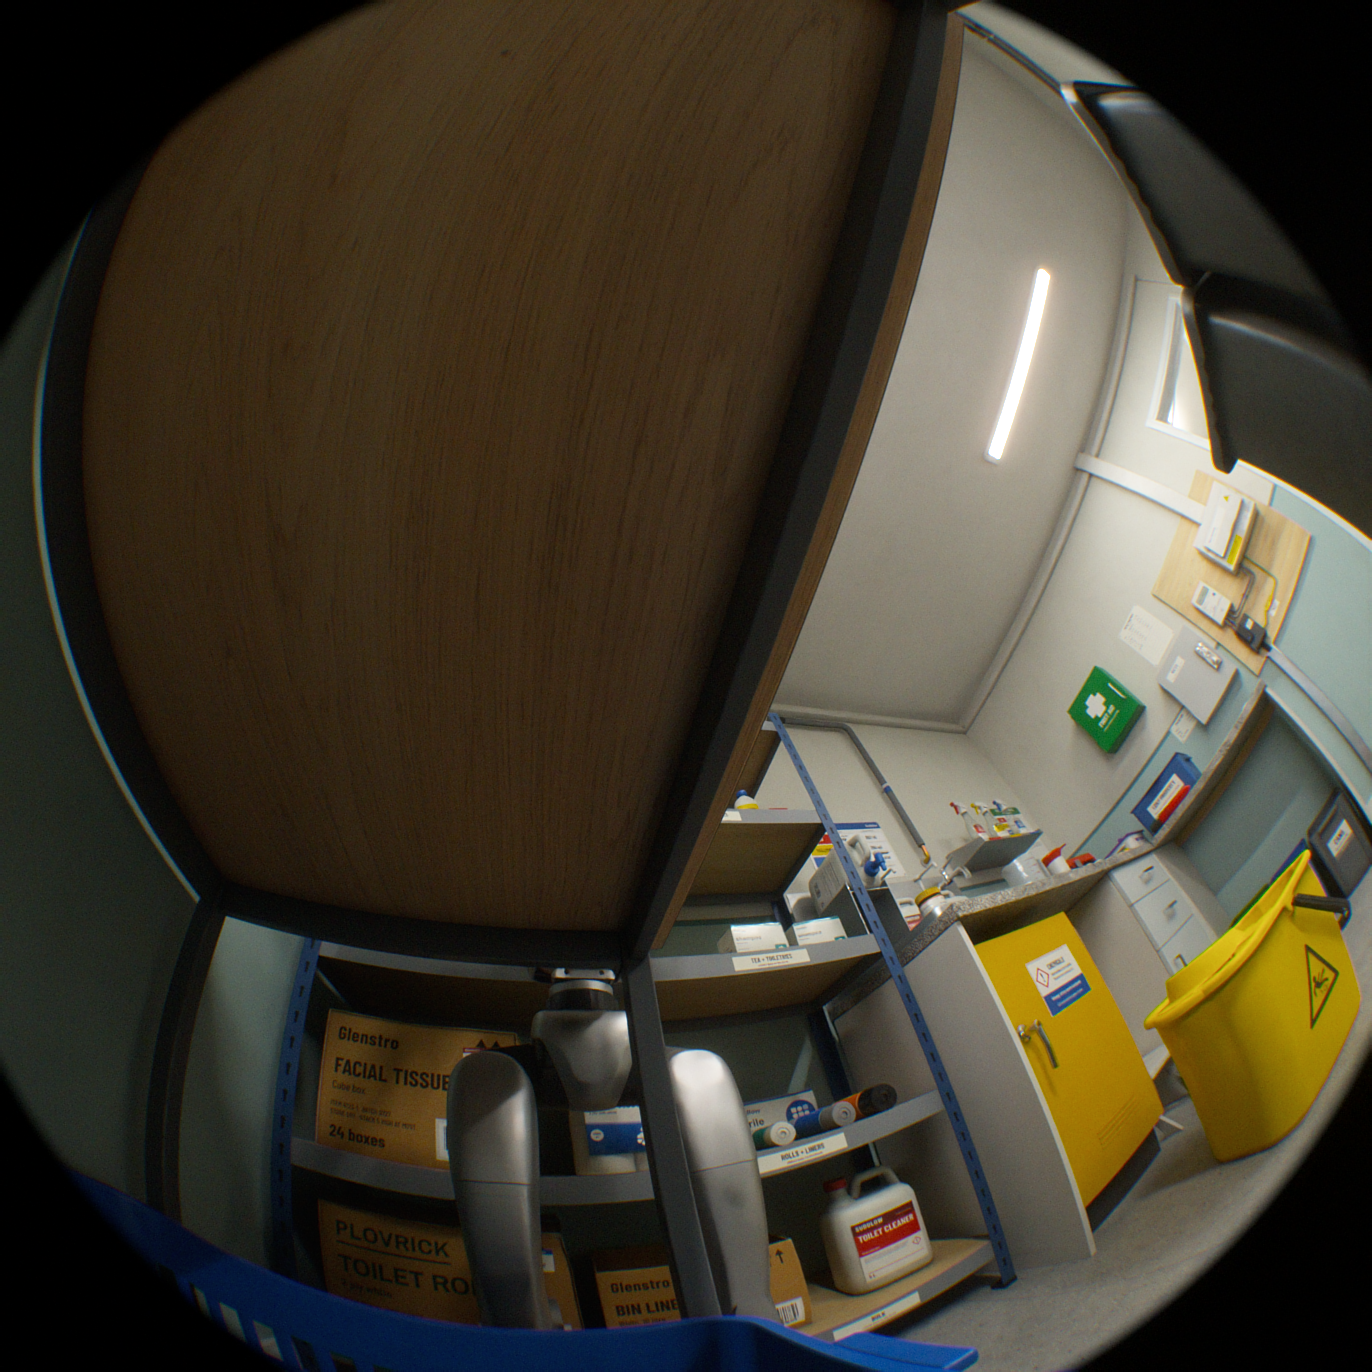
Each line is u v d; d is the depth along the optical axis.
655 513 0.240
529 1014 0.919
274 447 0.168
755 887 1.450
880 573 2.157
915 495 1.928
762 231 0.152
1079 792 1.935
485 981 0.782
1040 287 1.199
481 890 0.410
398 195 0.104
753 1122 0.800
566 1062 0.421
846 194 0.136
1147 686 1.571
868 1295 0.312
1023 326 1.380
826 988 1.123
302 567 0.212
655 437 0.216
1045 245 1.067
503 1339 0.092
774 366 0.200
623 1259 0.485
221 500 0.172
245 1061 0.352
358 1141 0.411
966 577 2.240
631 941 0.453
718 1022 1.079
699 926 1.347
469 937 0.432
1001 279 1.246
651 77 0.080
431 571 0.235
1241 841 0.949
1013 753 2.429
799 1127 0.690
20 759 0.093
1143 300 1.015
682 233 0.151
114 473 0.123
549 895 0.429
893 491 1.906
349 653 0.251
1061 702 2.113
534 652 0.277
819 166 0.125
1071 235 0.977
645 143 0.113
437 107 0.069
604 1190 0.447
